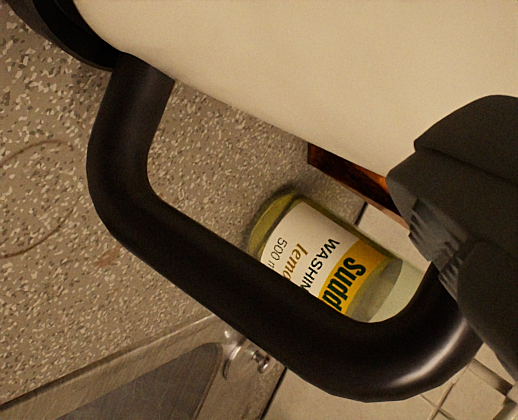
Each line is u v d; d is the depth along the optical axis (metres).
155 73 0.279
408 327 0.216
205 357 0.656
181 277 0.250
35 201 0.361
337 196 0.671
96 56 0.311
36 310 0.406
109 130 0.275
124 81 0.278
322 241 0.529
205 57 0.239
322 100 0.217
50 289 0.406
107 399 0.726
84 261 0.418
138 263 0.464
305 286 0.529
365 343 0.220
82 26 0.290
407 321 0.218
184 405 0.676
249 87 0.237
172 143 0.426
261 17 0.213
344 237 0.531
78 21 0.286
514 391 0.474
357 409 0.766
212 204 0.499
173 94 0.403
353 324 0.228
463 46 0.183
